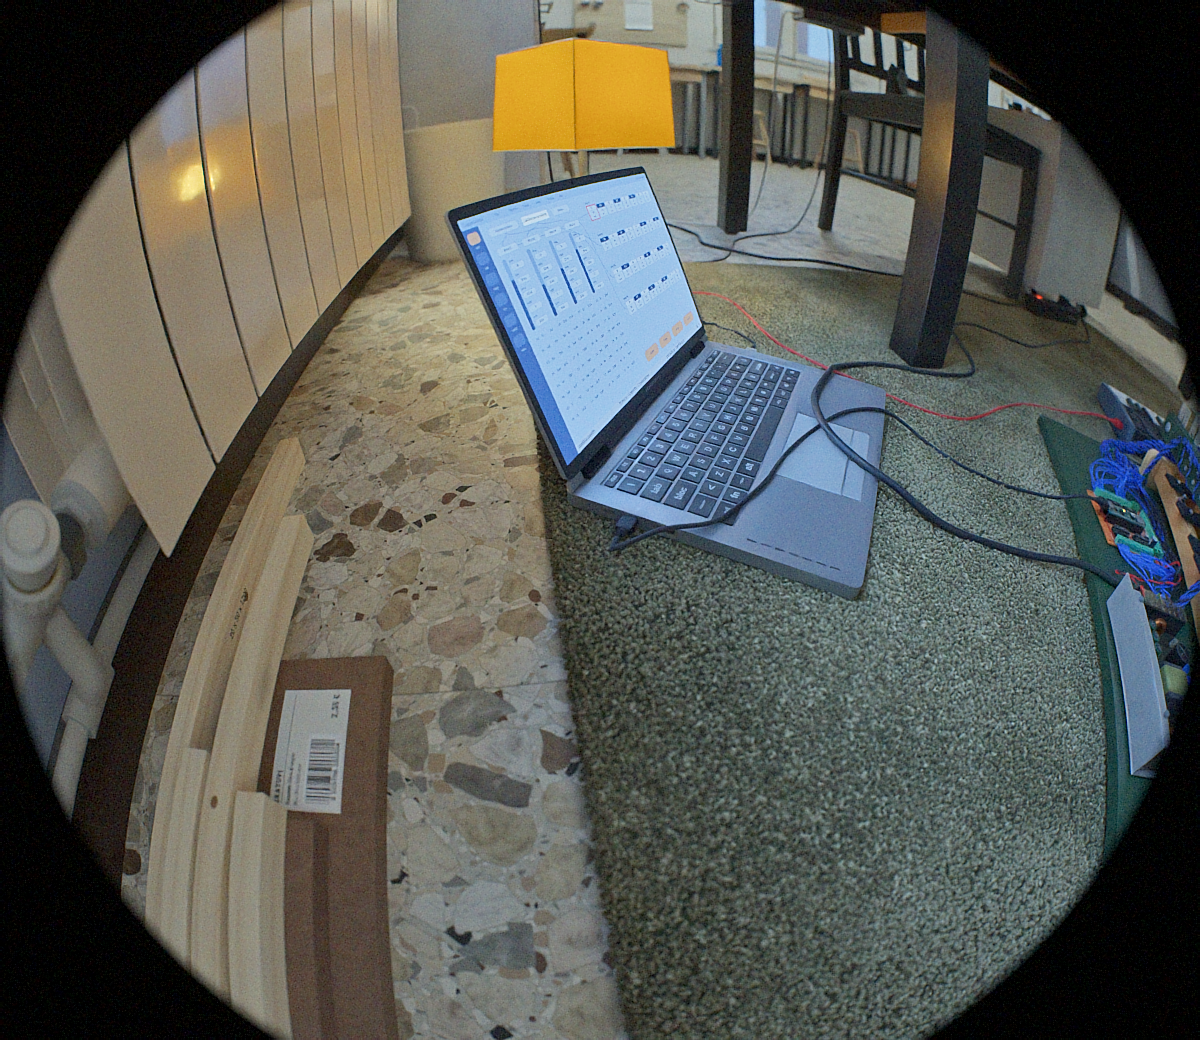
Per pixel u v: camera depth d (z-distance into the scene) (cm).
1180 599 25.6
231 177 24.2
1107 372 72.4
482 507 42.8
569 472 39.4
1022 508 40.5
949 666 28.9
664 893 20.9
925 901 18.5
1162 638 24.4
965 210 45.7
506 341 34.2
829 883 20.4
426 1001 16.8
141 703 26.1
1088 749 22.4
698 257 97.8
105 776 19.8
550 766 27.2
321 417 54.7
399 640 33.3
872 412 49.1
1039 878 17.1
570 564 36.7
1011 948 14.6
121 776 21.5
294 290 37.7
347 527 41.3
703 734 27.3
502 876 22.5
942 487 42.4
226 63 18.6
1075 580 33.4
